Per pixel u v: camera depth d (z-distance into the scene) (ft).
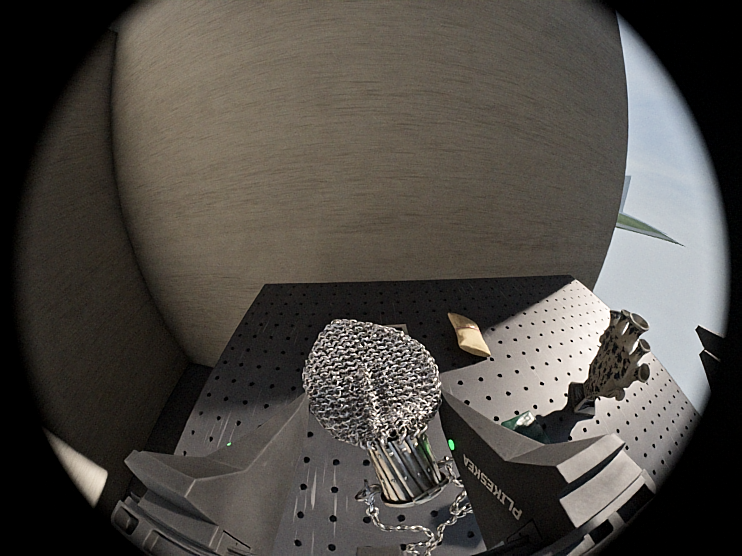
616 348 0.788
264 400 1.288
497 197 2.821
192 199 2.707
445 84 2.090
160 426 2.826
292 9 1.440
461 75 2.004
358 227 3.050
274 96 2.128
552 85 1.847
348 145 2.517
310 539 0.541
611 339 0.871
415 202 2.888
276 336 1.858
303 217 2.960
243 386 1.367
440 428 1.120
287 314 2.134
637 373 0.527
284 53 1.821
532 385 1.268
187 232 2.961
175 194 2.630
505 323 1.906
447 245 3.189
